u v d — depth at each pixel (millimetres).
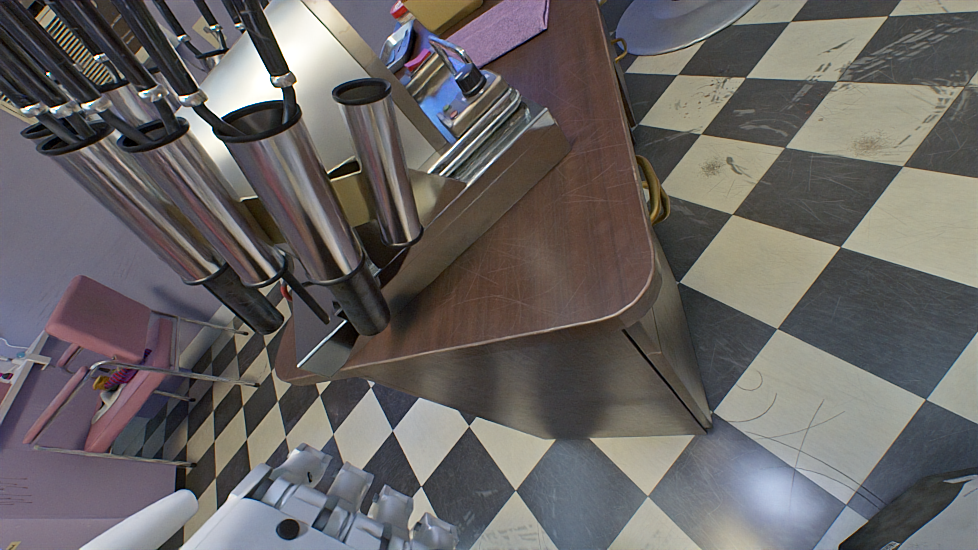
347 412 1485
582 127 366
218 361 2411
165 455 2200
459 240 364
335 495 125
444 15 689
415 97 433
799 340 793
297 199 216
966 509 449
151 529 114
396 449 1260
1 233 1846
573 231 311
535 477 963
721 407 814
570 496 897
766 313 850
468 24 640
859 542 553
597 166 331
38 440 1506
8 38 175
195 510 126
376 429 1354
